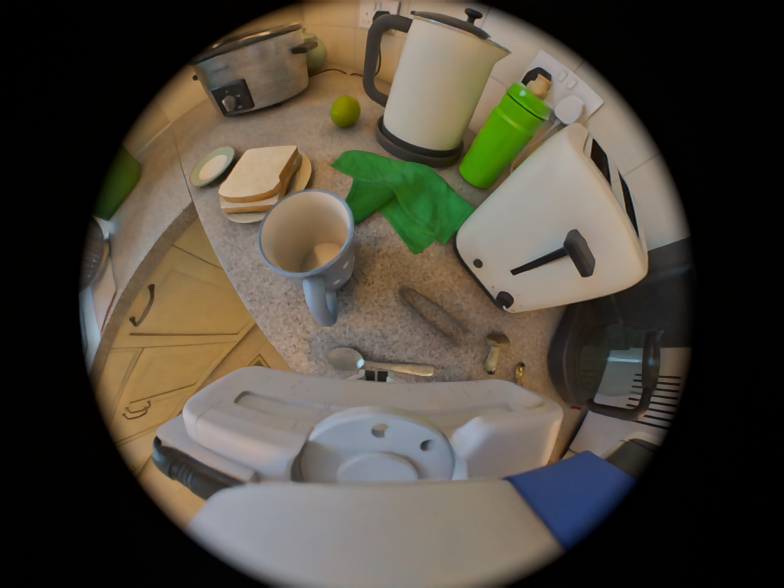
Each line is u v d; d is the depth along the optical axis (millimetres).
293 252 190
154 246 184
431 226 246
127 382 239
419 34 87
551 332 257
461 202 247
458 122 194
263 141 241
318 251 216
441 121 191
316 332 207
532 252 138
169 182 199
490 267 197
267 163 194
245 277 203
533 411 54
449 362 223
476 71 115
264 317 200
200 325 500
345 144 259
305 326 206
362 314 218
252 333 996
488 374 228
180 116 227
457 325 232
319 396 83
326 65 328
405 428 53
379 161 251
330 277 151
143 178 185
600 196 67
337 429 51
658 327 119
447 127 201
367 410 55
